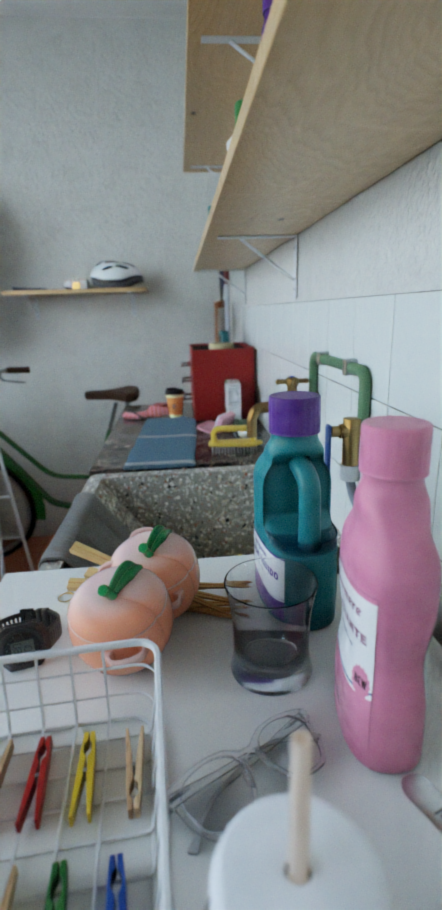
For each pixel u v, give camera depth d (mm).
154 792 362
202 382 1855
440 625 572
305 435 510
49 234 2516
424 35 312
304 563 510
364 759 375
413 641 335
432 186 541
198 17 943
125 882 296
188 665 497
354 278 796
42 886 309
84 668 498
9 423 2782
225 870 176
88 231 2529
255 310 1819
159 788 291
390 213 650
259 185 675
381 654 346
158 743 321
